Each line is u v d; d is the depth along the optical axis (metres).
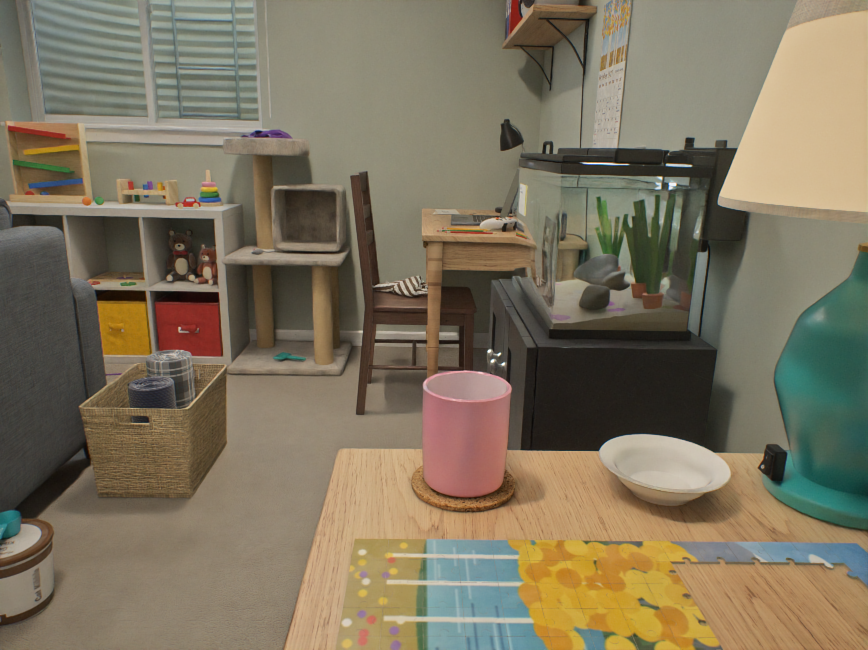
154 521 1.895
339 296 3.534
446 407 0.576
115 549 1.761
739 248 1.223
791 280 1.051
